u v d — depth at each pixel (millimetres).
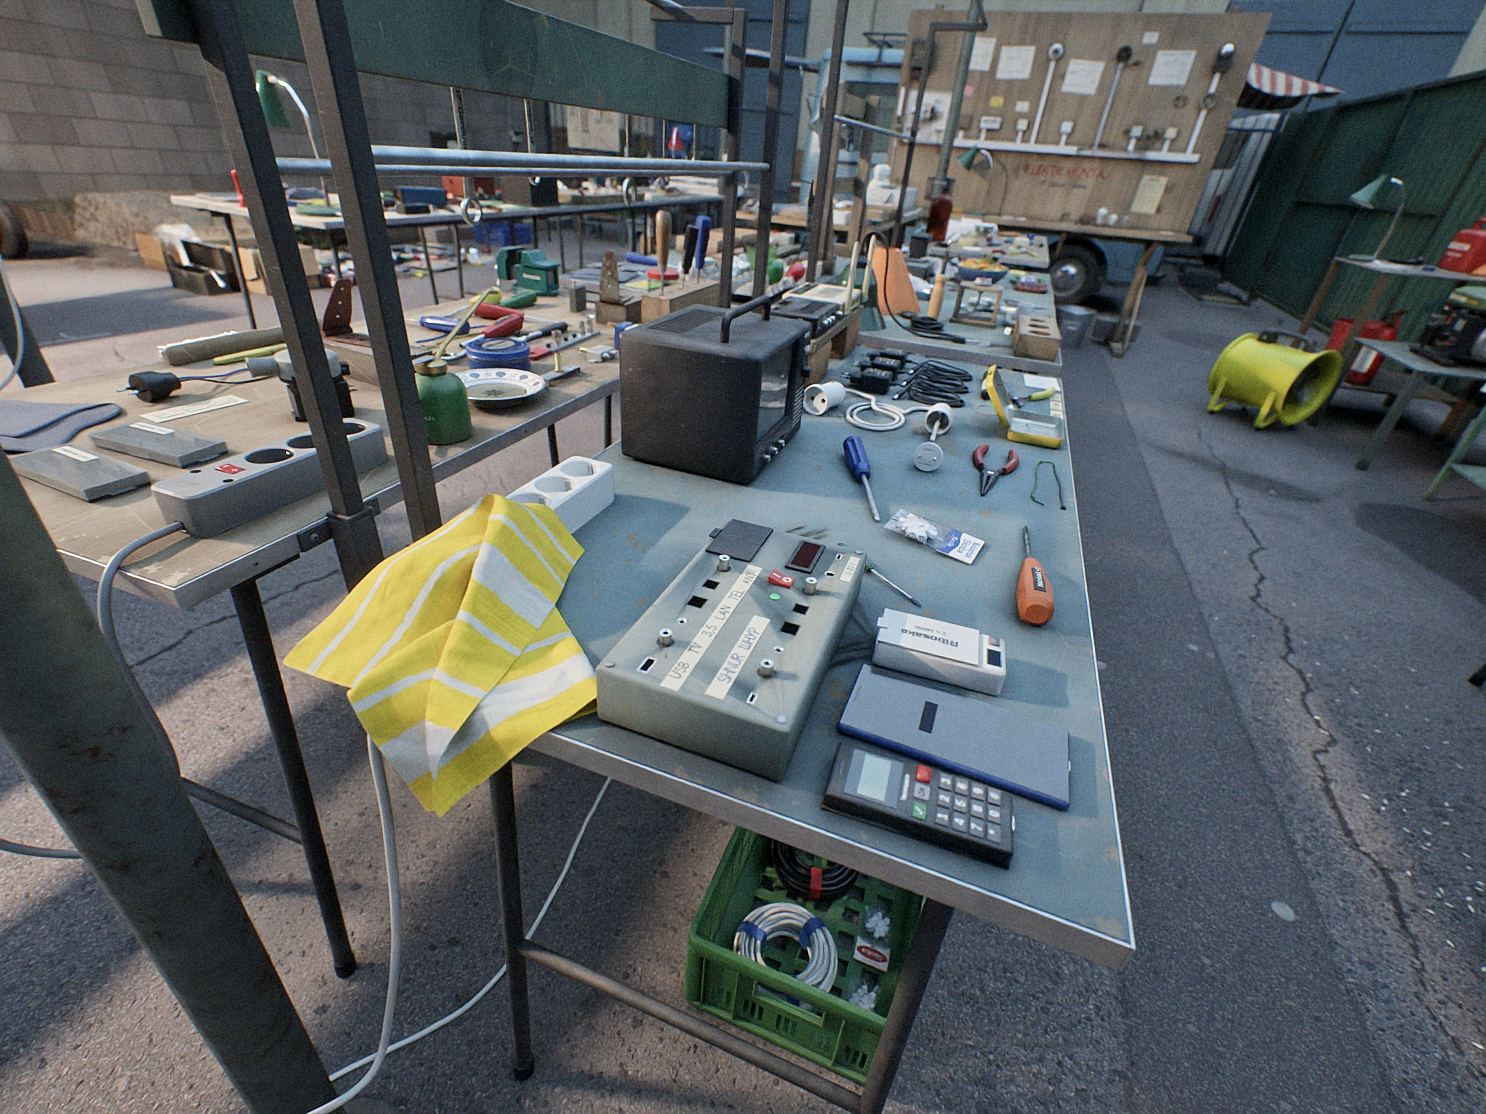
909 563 661
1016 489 836
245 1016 589
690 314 853
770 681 426
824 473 833
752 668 436
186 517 595
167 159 6396
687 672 427
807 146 6425
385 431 838
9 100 5400
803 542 577
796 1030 919
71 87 5700
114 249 5202
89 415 793
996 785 426
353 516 644
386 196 3040
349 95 443
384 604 504
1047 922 361
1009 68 4500
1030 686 516
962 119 4700
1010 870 380
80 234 5384
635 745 435
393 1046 914
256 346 1076
